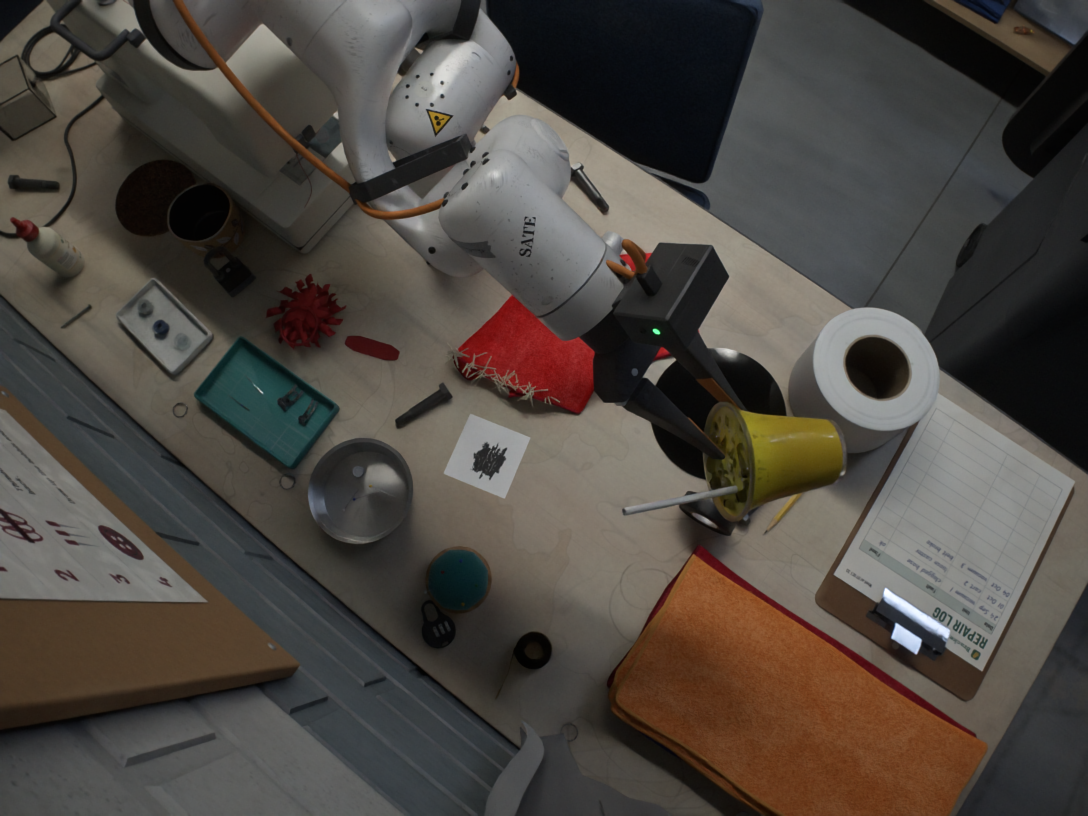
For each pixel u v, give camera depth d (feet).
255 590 2.341
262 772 1.276
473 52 2.614
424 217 2.017
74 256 3.441
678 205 3.584
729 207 6.428
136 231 3.554
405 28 1.868
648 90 4.161
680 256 1.716
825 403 2.974
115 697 1.030
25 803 0.759
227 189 3.389
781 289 3.468
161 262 3.529
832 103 6.709
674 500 1.995
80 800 0.837
